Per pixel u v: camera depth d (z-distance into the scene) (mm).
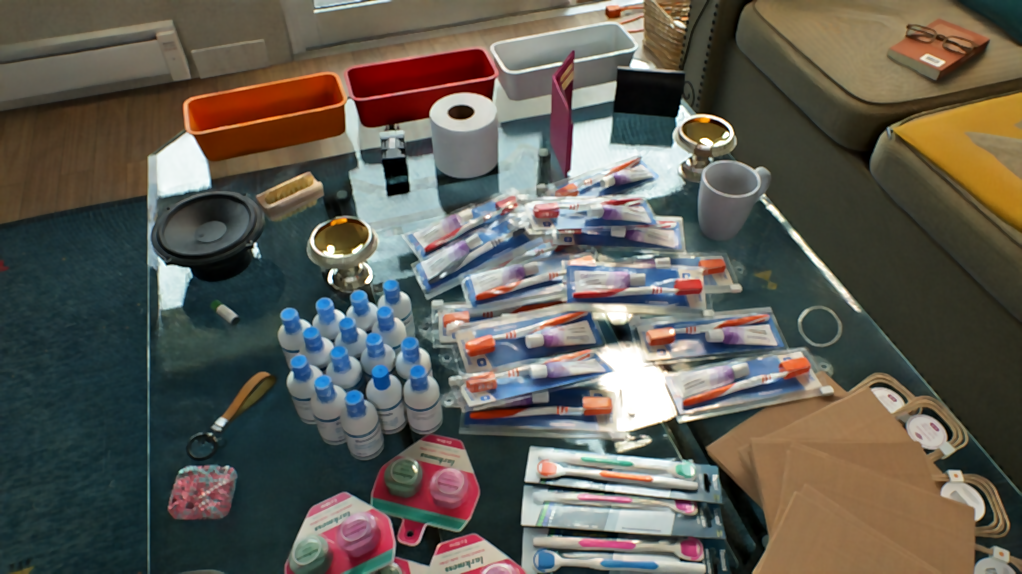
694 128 1255
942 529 826
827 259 1661
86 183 1944
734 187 1155
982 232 1220
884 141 1390
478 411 938
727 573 810
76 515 1316
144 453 1399
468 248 1102
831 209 1608
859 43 1561
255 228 1085
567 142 1213
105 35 2079
